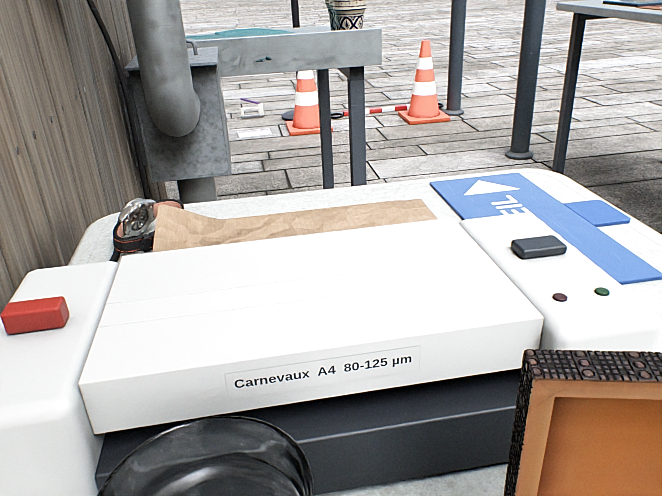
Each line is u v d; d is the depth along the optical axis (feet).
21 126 1.917
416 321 1.002
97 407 0.921
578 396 0.606
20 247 1.773
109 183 2.994
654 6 6.898
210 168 3.795
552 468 0.713
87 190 2.574
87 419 0.923
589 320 0.983
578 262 1.162
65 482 0.913
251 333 0.993
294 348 0.949
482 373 1.030
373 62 4.874
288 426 0.995
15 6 1.986
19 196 1.813
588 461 0.701
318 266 1.198
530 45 9.232
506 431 1.034
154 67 2.954
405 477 1.042
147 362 0.934
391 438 0.994
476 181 2.382
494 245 1.246
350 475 1.016
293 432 0.982
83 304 1.106
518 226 1.325
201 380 0.932
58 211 2.157
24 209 1.840
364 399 1.047
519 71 9.518
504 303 1.040
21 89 1.942
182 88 3.044
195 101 3.197
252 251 1.274
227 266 1.217
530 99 9.612
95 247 2.016
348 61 4.835
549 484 0.727
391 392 1.060
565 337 0.968
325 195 2.357
